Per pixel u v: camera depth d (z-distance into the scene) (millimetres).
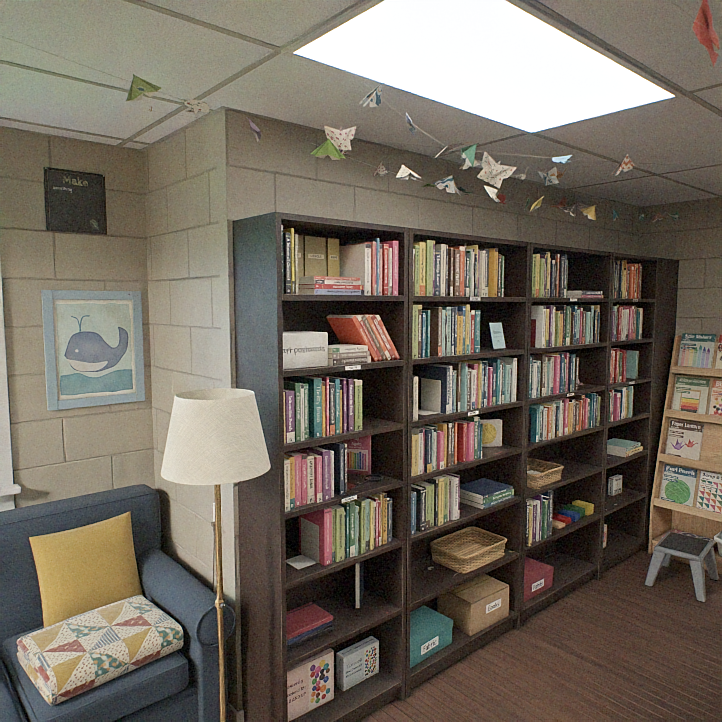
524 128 2360
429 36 1548
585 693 2609
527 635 3065
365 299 2261
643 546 4099
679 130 2416
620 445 3914
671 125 2348
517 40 1571
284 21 1485
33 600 2371
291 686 2293
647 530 4116
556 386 3232
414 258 2452
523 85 1895
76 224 2571
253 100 2061
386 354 2384
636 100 2034
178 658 2150
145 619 2203
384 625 2615
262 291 2065
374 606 2538
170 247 2584
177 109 2150
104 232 2644
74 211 2562
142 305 2795
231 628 2238
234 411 1820
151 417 2862
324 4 1401
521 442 3030
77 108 2148
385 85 1883
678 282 4160
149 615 2233
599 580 3675
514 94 1977
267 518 2135
